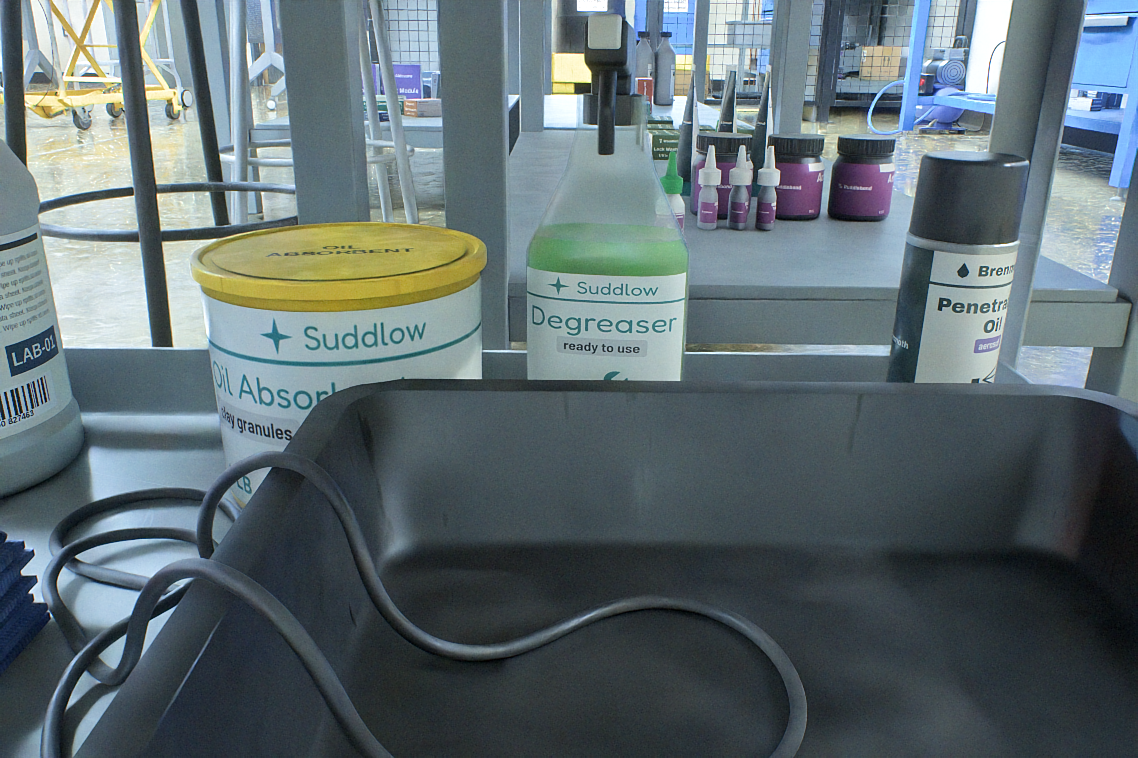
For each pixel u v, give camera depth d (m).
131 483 0.576
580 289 0.562
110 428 0.656
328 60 0.700
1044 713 0.382
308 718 0.355
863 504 0.500
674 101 3.183
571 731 0.369
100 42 8.050
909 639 0.428
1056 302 0.776
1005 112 0.615
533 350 0.590
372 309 0.479
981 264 0.556
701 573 0.480
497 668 0.405
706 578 0.475
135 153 0.941
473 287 0.532
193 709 0.266
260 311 0.477
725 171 1.032
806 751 0.360
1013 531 0.503
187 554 0.497
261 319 0.479
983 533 0.504
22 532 0.518
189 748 0.261
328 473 0.417
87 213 2.219
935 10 4.833
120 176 2.813
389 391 0.482
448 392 0.485
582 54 7.445
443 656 0.394
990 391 0.491
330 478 0.382
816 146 1.029
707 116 2.545
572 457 0.493
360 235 0.584
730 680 0.399
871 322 0.780
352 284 0.467
